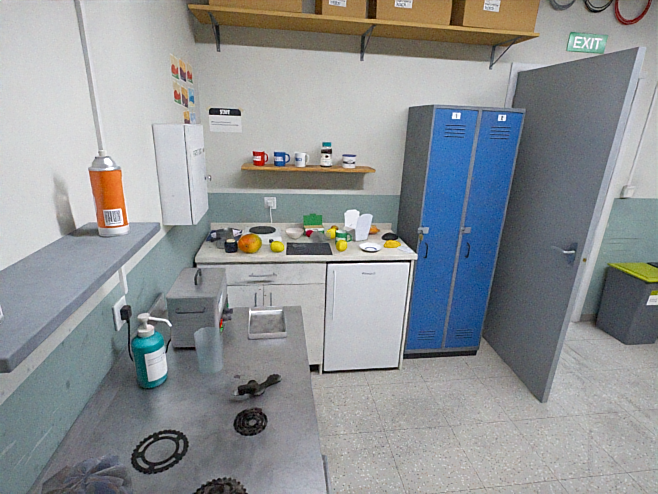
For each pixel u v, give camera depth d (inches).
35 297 22.73
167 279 66.85
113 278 44.88
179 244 75.30
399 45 98.47
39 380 30.76
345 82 99.62
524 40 94.36
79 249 30.96
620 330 124.57
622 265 125.18
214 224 106.58
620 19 104.12
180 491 32.85
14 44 28.20
